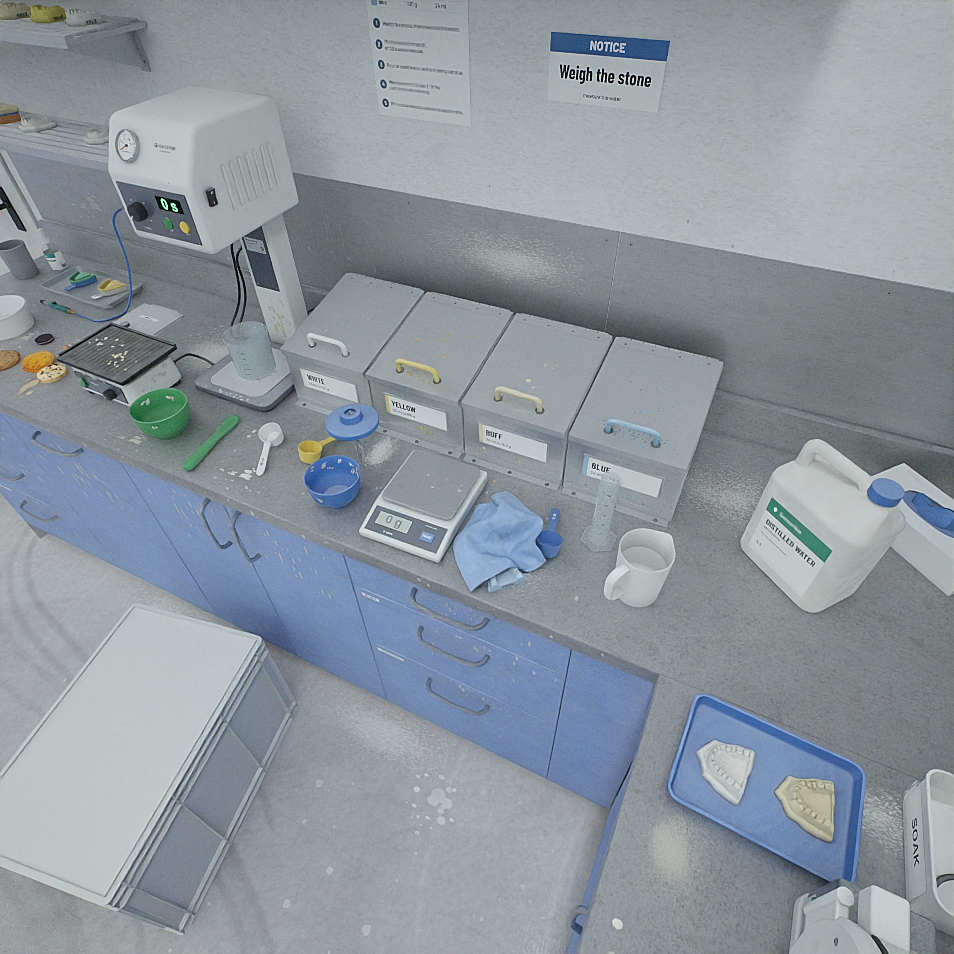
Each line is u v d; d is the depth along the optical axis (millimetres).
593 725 1260
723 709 917
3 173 1916
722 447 1330
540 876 1543
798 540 992
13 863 1217
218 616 1960
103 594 2159
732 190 1049
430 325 1350
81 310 1784
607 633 1021
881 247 1007
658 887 771
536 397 1152
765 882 773
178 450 1355
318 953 1443
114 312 1772
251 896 1525
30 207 1997
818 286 1086
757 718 896
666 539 1024
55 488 1823
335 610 1473
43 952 1454
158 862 1322
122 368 1397
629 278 1234
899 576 1089
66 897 1530
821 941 579
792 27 876
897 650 990
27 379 1551
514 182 1212
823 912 598
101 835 1249
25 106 1690
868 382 1160
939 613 1036
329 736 1797
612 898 764
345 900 1515
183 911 1458
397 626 1370
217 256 1743
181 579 1870
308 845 1601
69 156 1433
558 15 992
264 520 1251
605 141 1087
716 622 1032
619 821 824
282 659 1972
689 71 964
